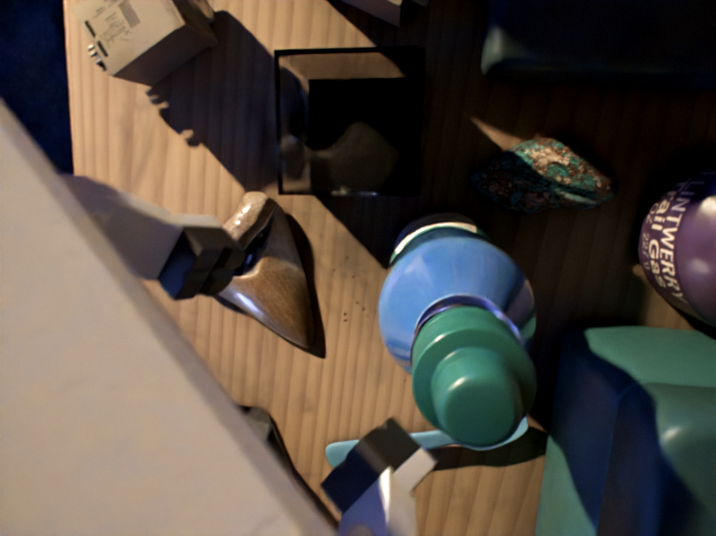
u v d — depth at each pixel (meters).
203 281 0.133
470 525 0.391
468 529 0.392
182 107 0.350
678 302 0.303
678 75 0.260
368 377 0.376
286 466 0.396
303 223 0.357
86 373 0.065
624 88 0.314
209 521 0.059
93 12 0.300
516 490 0.380
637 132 0.318
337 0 0.324
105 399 0.064
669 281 0.294
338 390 0.381
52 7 1.198
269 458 0.072
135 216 0.119
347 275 0.361
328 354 0.376
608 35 0.254
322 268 0.362
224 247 0.131
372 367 0.374
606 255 0.336
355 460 0.104
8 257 0.073
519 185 0.308
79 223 0.088
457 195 0.340
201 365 0.079
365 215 0.350
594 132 0.321
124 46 0.301
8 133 0.097
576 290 0.344
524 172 0.305
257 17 0.332
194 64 0.343
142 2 0.294
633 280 0.338
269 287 0.354
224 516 0.061
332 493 0.108
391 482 0.096
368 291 0.362
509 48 0.261
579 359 0.308
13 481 0.051
